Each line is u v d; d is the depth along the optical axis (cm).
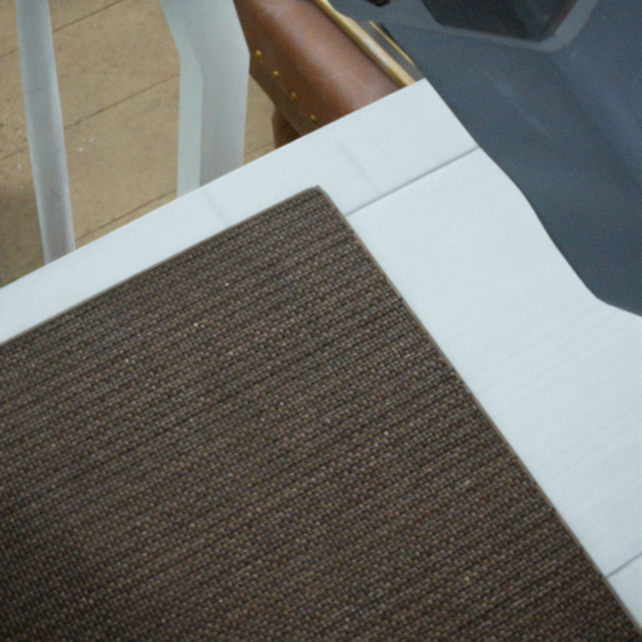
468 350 41.4
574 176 10.5
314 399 40.3
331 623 36.8
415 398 40.4
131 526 38.2
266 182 44.6
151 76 143.1
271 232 43.4
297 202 44.0
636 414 40.3
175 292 42.2
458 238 43.5
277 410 40.2
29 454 39.4
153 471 39.1
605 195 10.5
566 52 8.8
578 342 41.6
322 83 96.5
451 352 41.4
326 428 39.8
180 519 38.3
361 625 36.7
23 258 131.2
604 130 9.4
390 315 41.8
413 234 43.6
